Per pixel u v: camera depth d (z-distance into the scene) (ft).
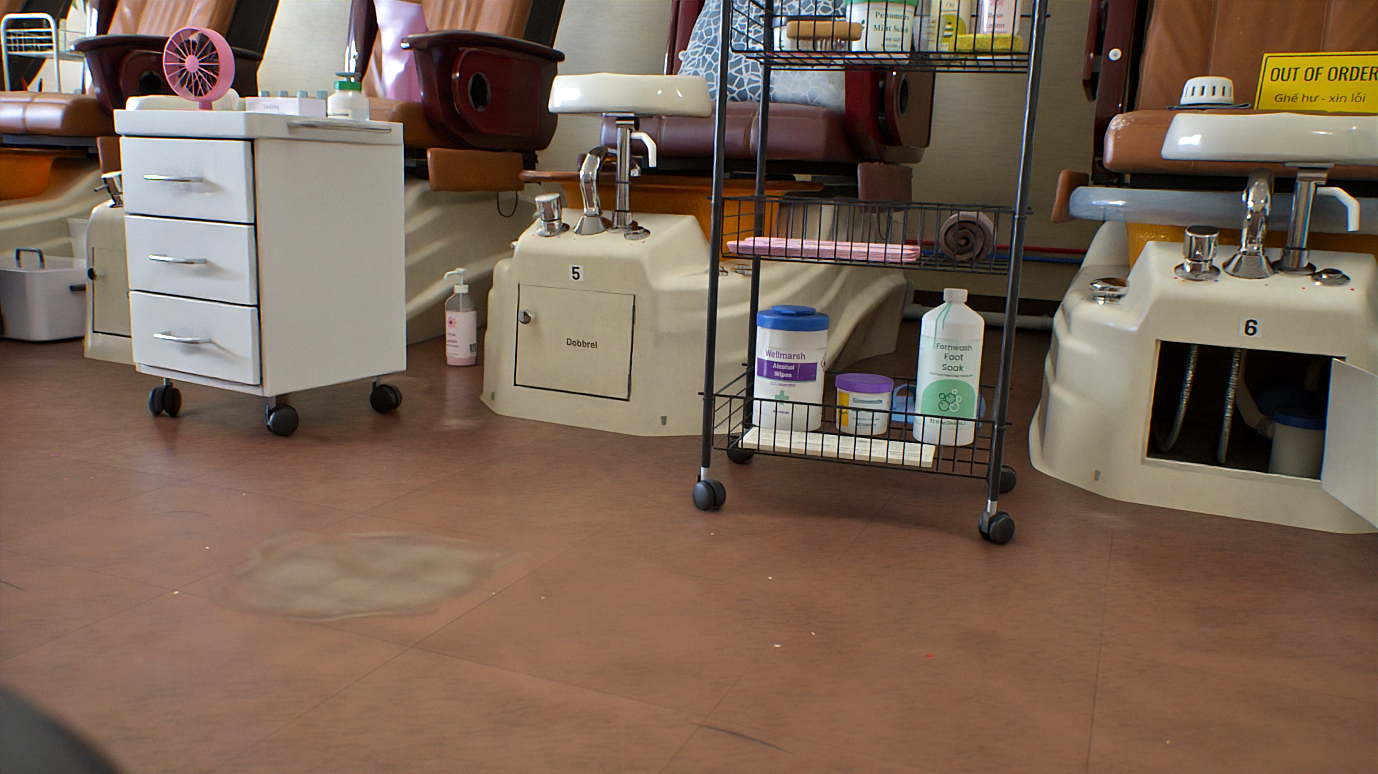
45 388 6.922
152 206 5.942
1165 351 6.804
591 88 6.346
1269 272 5.150
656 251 6.252
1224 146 5.183
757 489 5.328
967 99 11.257
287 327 5.832
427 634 3.558
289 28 14.353
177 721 2.956
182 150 5.750
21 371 7.409
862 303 8.385
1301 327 4.983
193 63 5.958
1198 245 5.134
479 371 8.041
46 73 16.158
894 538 4.684
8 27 13.273
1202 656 3.622
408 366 8.127
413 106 8.907
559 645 3.515
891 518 4.957
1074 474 5.630
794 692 3.259
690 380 6.329
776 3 8.625
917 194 11.612
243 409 6.566
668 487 5.303
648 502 5.053
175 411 6.342
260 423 6.243
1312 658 3.640
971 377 5.073
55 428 5.957
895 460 4.775
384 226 6.345
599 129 12.897
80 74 15.903
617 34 12.609
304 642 3.465
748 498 5.175
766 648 3.553
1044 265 11.242
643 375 6.265
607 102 6.307
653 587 4.032
